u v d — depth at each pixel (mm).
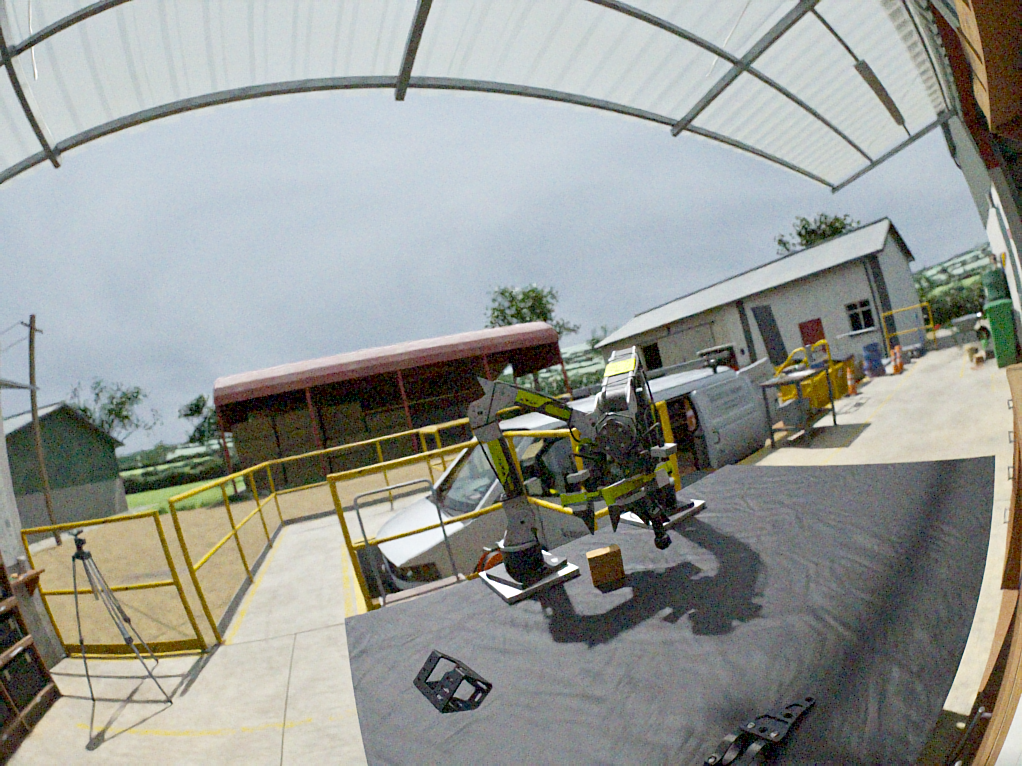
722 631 494
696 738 305
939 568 338
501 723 421
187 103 1255
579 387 26045
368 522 5499
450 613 791
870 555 487
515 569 867
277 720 1309
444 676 513
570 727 388
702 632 511
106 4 502
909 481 640
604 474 866
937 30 825
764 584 571
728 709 331
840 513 683
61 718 656
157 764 737
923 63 1971
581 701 437
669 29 1587
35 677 714
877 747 155
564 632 632
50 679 839
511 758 348
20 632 799
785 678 337
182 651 1859
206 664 1760
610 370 930
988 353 3358
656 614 608
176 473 35427
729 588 606
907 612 310
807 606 456
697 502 1052
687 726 330
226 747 1026
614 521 830
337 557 4024
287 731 1234
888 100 1884
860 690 246
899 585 372
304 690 1599
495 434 896
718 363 10318
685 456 5159
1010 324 2500
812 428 4356
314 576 3475
